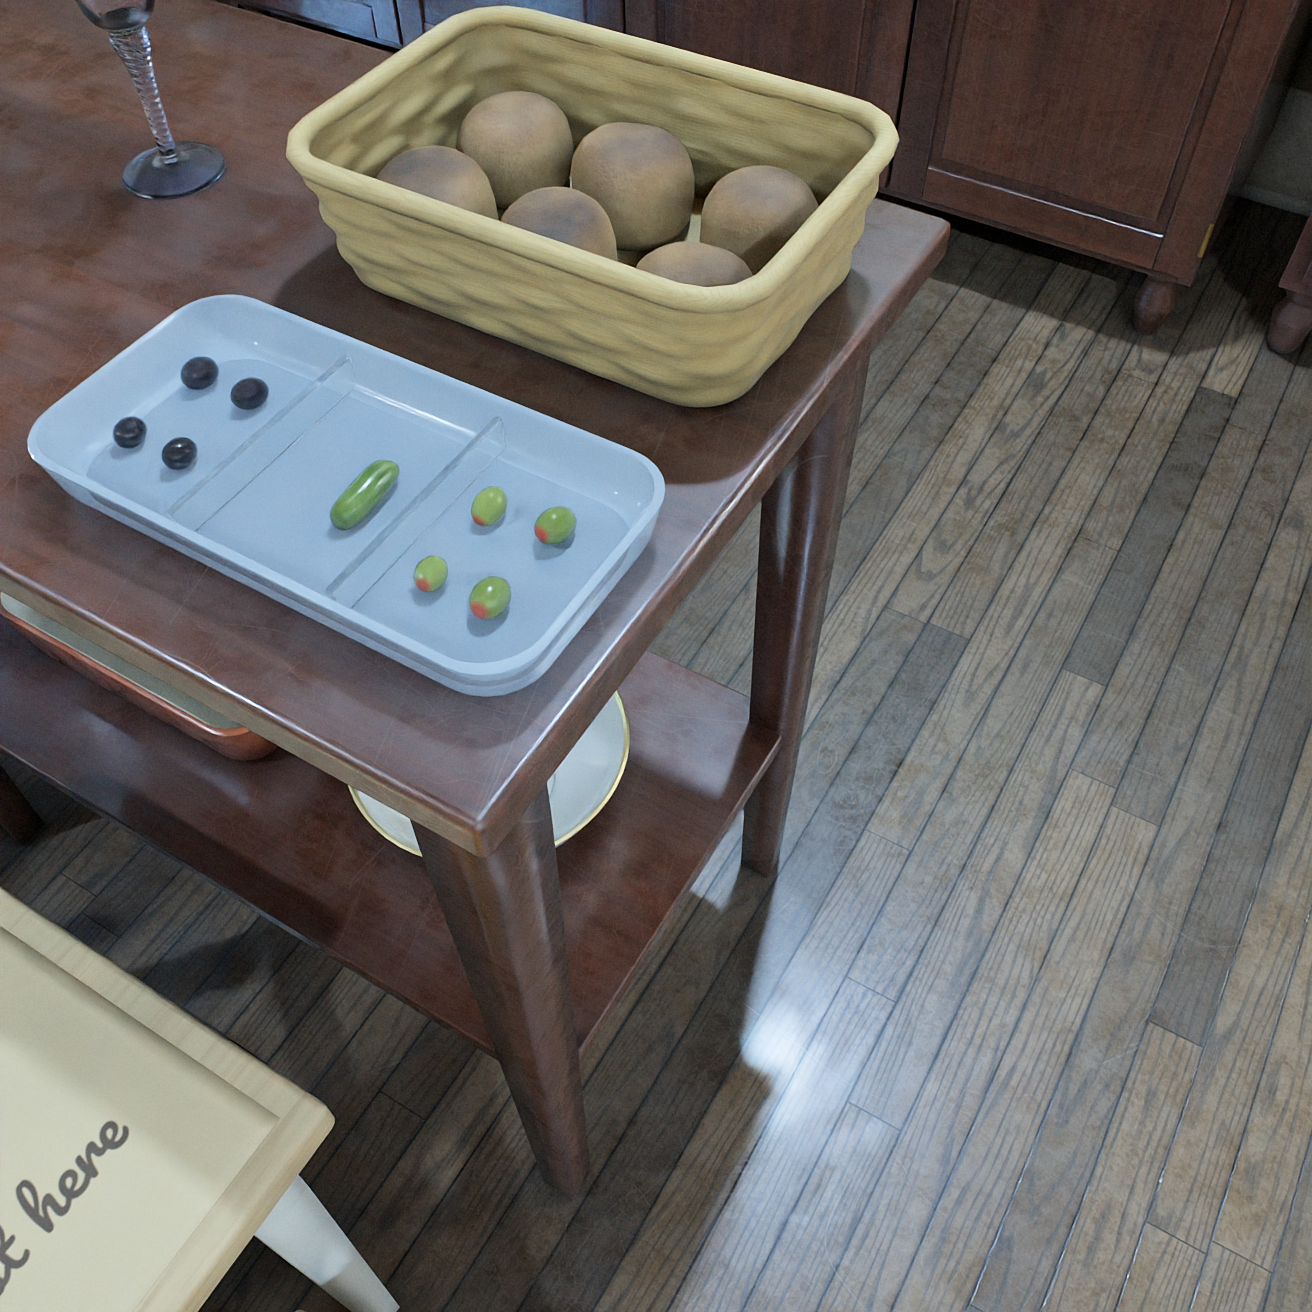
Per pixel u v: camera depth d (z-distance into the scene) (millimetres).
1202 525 1663
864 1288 1100
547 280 624
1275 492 1699
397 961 998
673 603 589
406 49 721
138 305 714
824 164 709
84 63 892
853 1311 1089
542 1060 842
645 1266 1114
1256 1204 1137
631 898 1030
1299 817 1387
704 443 635
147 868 1367
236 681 546
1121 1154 1167
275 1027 1254
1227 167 1621
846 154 697
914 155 1846
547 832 655
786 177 683
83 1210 657
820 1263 1113
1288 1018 1245
